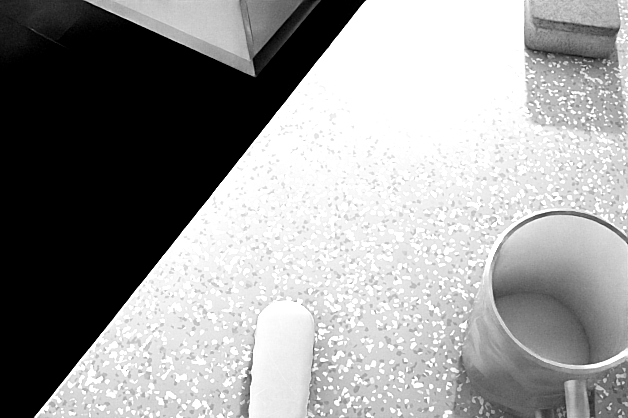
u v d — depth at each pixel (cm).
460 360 35.0
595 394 32.8
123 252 141.0
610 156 42.0
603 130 43.3
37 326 131.6
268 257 40.0
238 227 41.4
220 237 41.1
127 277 137.3
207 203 42.7
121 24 184.3
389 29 50.6
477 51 48.5
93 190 151.4
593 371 25.4
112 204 148.7
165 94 167.3
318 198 42.2
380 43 49.8
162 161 154.9
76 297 135.2
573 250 32.0
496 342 27.9
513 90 46.0
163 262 40.3
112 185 151.9
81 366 36.5
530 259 33.4
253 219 41.7
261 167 44.0
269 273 39.3
